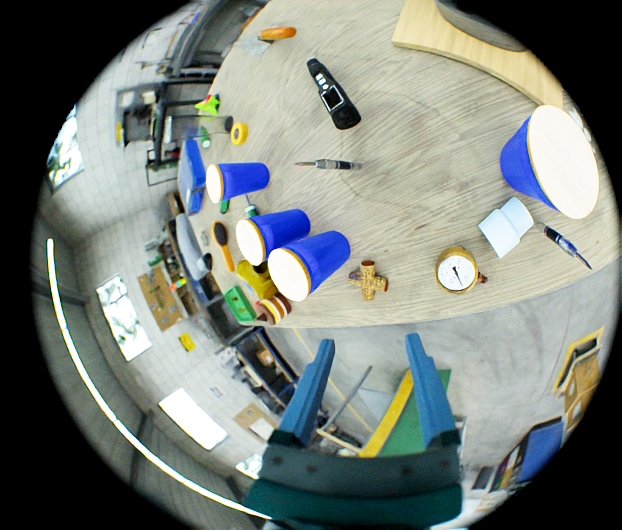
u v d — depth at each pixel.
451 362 1.117
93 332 1.186
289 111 0.273
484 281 0.189
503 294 0.185
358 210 0.291
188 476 0.865
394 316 0.332
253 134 0.355
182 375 2.372
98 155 0.638
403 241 0.265
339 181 0.288
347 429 3.649
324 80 0.182
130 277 2.132
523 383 0.660
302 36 0.155
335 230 0.336
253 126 0.343
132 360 1.723
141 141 1.181
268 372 3.621
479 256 0.197
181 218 1.049
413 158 0.202
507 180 0.125
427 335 1.184
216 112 0.401
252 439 2.687
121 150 0.984
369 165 0.245
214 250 0.849
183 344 2.609
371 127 0.213
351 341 1.765
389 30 0.092
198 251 1.110
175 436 1.615
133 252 2.250
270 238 0.283
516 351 0.711
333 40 0.144
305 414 0.080
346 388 2.350
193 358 2.658
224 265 0.825
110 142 0.699
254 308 0.786
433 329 1.134
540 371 0.535
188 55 0.398
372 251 0.307
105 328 1.456
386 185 0.244
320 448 3.208
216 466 1.767
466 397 1.103
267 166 0.372
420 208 0.228
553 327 0.467
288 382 3.522
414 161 0.203
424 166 0.198
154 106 0.724
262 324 0.814
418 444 0.681
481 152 0.140
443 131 0.159
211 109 0.378
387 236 0.279
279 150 0.332
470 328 0.939
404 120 0.181
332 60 0.174
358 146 0.240
